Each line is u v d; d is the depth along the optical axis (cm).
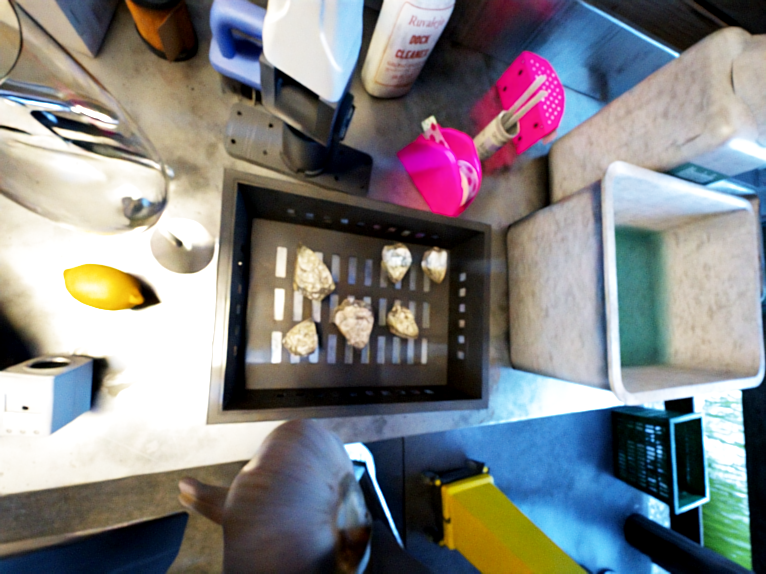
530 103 34.2
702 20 47.4
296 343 30.1
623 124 36.2
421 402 30.1
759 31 49.2
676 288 46.8
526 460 155.8
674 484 150.2
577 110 50.9
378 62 32.6
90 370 25.1
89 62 27.3
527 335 39.9
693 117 30.1
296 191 26.5
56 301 25.8
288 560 5.2
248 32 25.3
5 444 24.3
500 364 42.8
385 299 36.8
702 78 29.4
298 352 29.7
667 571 181.3
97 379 26.6
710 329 43.2
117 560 6.2
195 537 102.3
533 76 40.0
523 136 43.6
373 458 126.2
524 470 155.0
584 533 168.6
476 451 144.9
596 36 41.5
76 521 91.5
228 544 5.9
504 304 43.5
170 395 28.5
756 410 146.2
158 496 99.1
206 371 29.6
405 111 38.9
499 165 44.2
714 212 40.7
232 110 30.5
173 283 29.0
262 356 31.1
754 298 39.3
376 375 35.5
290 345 29.9
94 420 26.4
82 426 26.1
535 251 38.6
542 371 37.8
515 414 43.4
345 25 15.3
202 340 29.6
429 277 38.4
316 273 30.7
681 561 155.0
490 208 43.3
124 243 27.7
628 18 47.0
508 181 44.7
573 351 33.3
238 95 31.3
